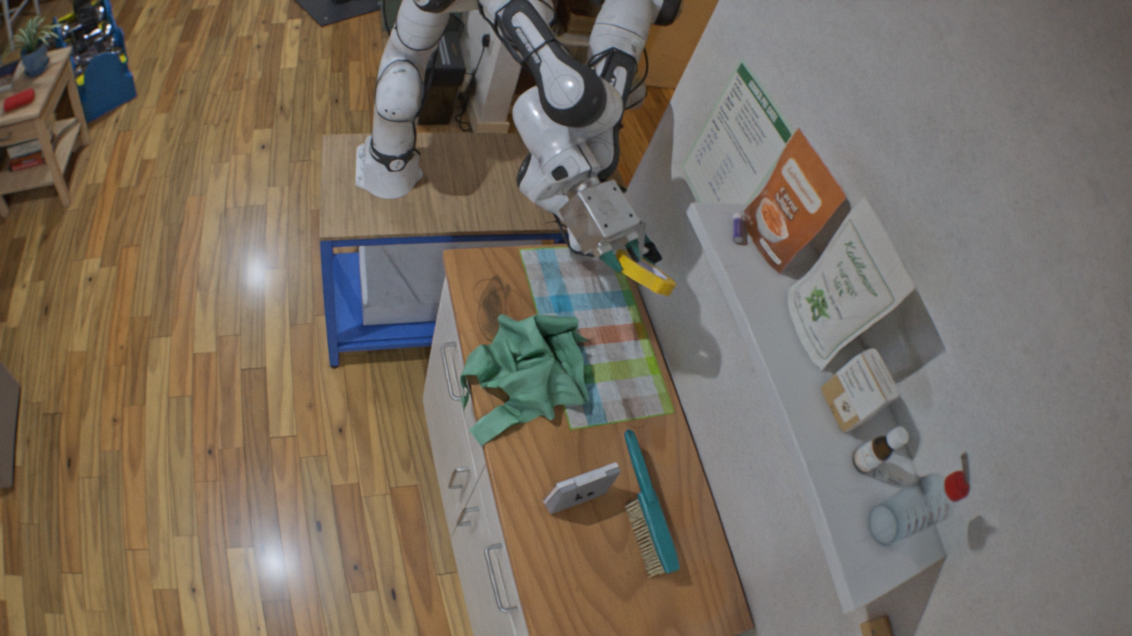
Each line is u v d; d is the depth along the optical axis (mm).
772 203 837
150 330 1875
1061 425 518
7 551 1268
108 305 1864
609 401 1275
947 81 634
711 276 1206
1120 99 396
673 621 1052
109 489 1543
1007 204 580
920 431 738
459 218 1611
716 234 872
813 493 685
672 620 1053
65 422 1589
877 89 753
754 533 1110
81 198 2049
